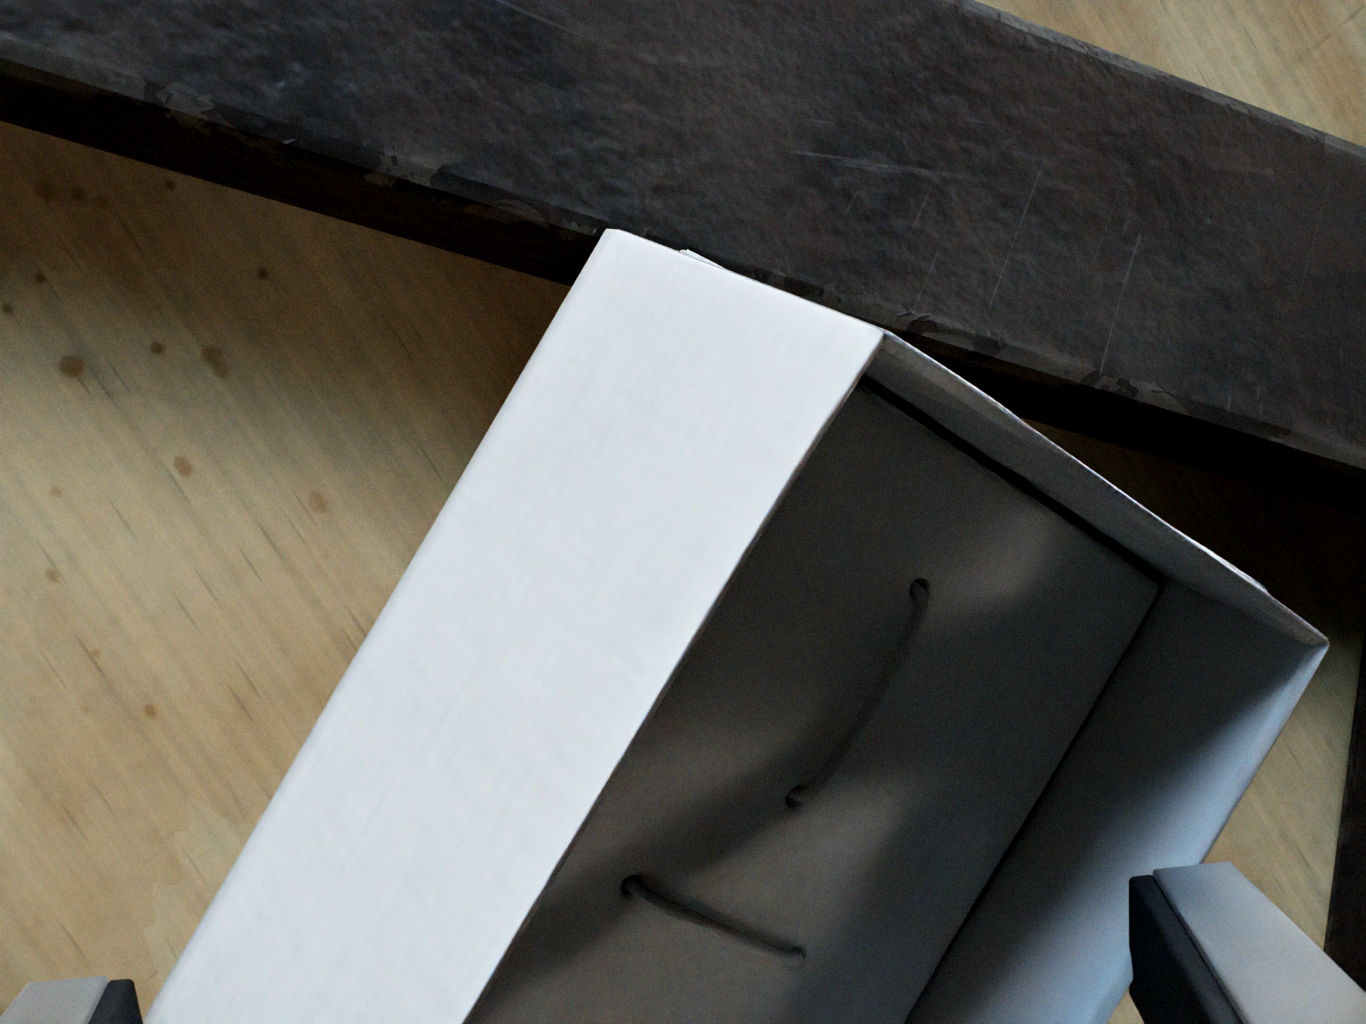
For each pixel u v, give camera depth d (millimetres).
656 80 211
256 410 215
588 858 121
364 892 115
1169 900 127
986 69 228
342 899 117
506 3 206
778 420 103
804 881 133
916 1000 144
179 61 192
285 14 196
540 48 207
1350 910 258
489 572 121
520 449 125
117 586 208
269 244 218
